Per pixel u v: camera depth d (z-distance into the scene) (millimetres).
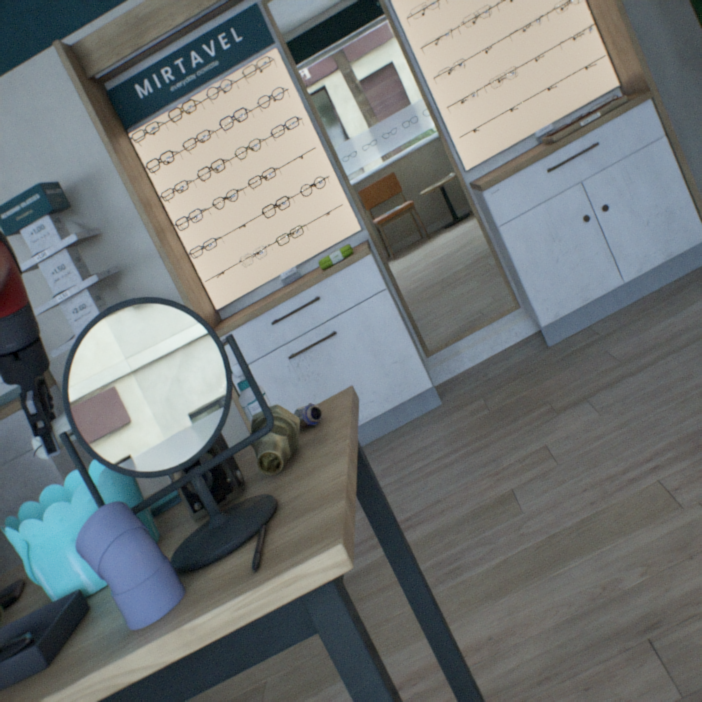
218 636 912
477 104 4087
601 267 3872
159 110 4140
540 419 3232
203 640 913
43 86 4159
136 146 4137
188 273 4083
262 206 4176
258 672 2559
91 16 4104
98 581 1180
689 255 3913
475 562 2488
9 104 4174
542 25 4026
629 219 3836
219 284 4240
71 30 4115
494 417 3508
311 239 4199
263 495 1144
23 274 4308
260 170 4148
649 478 2413
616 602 1977
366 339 3937
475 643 2116
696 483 2262
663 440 2575
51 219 3853
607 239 3852
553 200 3827
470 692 1562
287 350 3950
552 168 3761
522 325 4322
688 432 2541
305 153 4063
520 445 3103
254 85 4085
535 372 3758
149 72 4086
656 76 4119
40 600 1295
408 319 4309
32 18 4108
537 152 3780
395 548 1519
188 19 3860
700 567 1935
